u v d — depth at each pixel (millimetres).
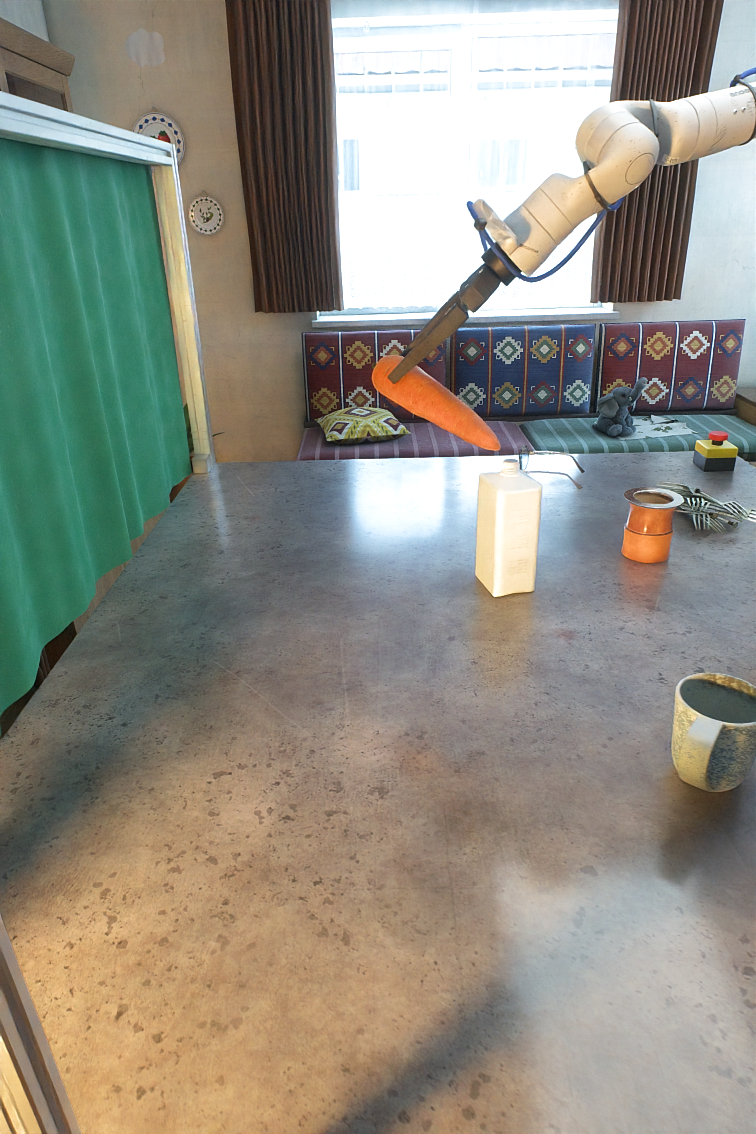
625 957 589
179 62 3207
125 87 3246
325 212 3382
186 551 1324
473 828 716
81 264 1162
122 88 3248
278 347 3748
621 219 3396
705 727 694
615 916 623
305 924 625
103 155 1183
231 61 3158
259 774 793
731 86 911
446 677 947
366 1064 521
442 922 623
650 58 3139
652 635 1025
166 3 3114
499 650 1001
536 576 1197
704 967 580
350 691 925
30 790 781
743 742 703
